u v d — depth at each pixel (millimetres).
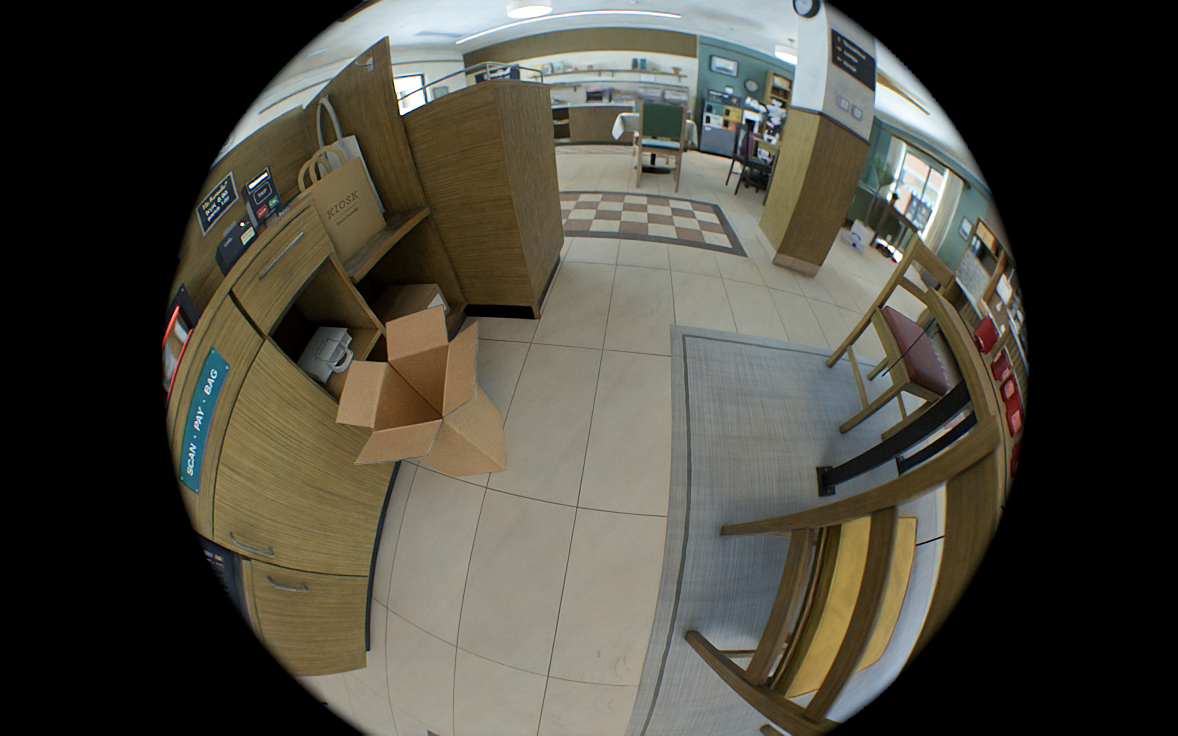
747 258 1528
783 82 1987
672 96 2940
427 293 945
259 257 185
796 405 912
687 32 1784
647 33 1989
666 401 961
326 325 678
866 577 134
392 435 443
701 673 388
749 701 119
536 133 753
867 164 2542
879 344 1104
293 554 223
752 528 510
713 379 1001
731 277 1392
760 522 487
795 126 838
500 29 1626
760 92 2508
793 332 1149
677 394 970
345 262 542
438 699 260
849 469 581
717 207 2044
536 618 547
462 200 731
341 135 368
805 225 1192
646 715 293
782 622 228
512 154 643
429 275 1004
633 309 1234
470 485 792
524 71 2895
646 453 853
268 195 164
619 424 916
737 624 483
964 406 154
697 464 816
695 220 1830
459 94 410
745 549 635
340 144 394
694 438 869
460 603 552
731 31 1301
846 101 398
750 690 144
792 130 886
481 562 645
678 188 2312
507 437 895
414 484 779
